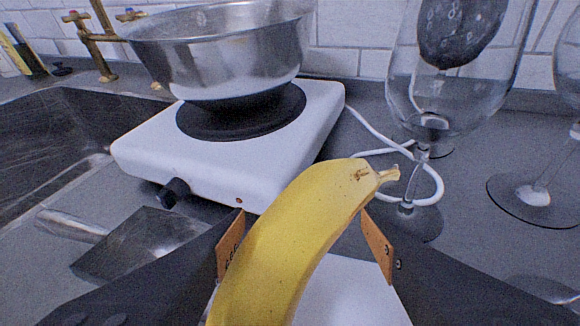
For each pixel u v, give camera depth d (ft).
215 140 0.876
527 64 1.144
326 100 1.059
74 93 2.083
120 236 0.719
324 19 1.375
